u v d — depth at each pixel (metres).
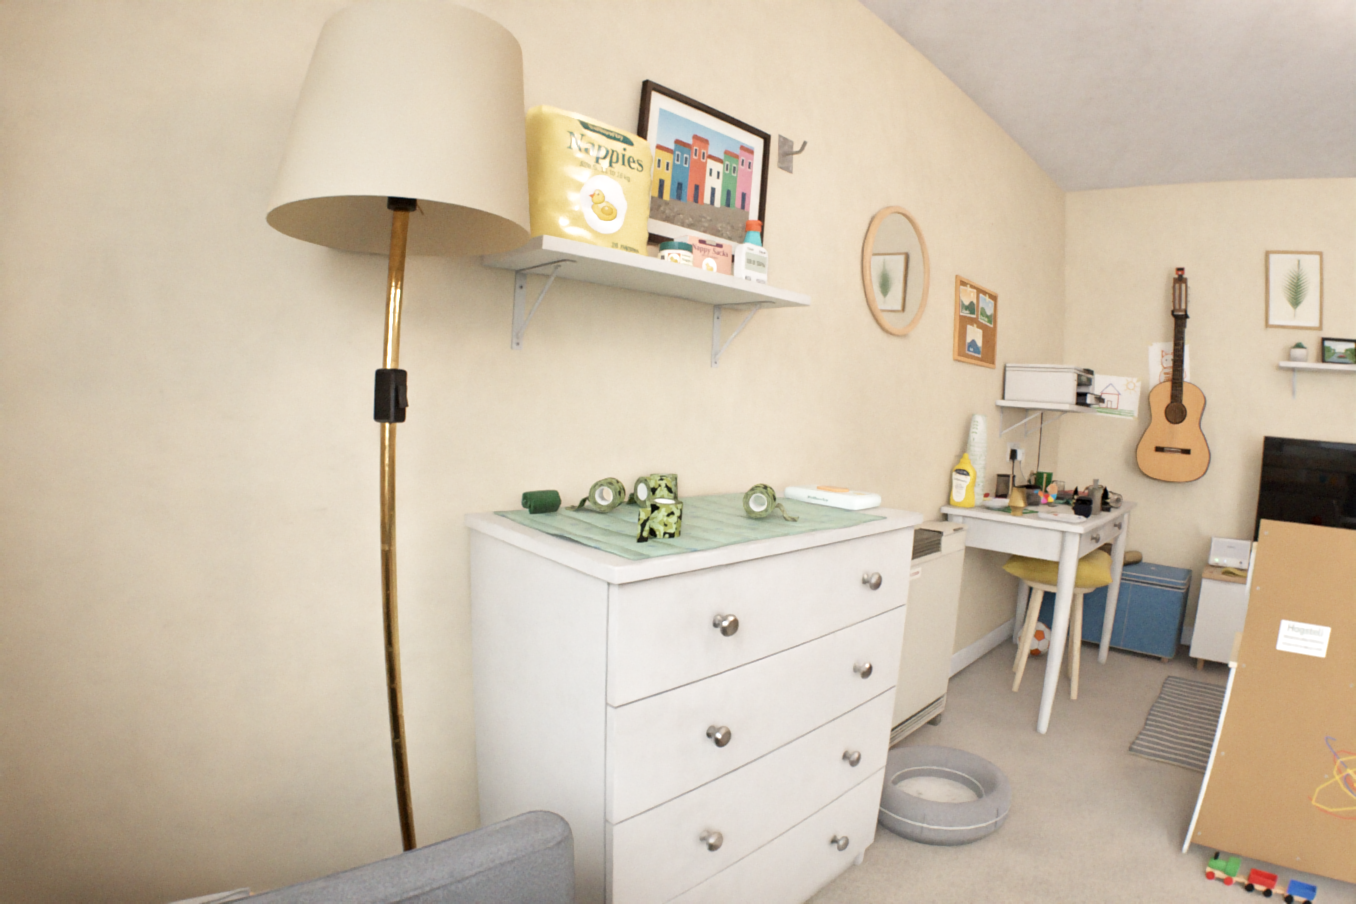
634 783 0.899
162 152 0.744
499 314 1.160
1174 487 3.008
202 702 0.842
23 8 0.558
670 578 0.915
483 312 1.137
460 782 1.164
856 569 1.246
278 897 0.500
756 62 1.557
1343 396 2.399
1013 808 1.674
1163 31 1.678
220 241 0.822
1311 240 2.459
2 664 0.633
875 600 1.309
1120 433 3.209
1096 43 1.849
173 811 0.800
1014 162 2.789
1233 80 1.837
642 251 1.189
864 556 1.262
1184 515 2.970
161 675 0.799
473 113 0.725
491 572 1.088
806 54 1.691
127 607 0.765
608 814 0.884
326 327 0.950
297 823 0.944
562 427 1.274
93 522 0.729
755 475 1.674
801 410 1.782
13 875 0.608
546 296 1.223
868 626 1.301
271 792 0.915
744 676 1.045
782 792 1.155
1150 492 3.098
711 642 0.984
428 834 1.118
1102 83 2.105
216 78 0.777
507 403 1.188
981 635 2.882
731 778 1.048
